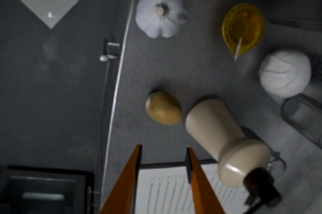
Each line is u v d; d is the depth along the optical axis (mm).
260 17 254
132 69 273
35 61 1045
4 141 1198
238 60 303
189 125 305
